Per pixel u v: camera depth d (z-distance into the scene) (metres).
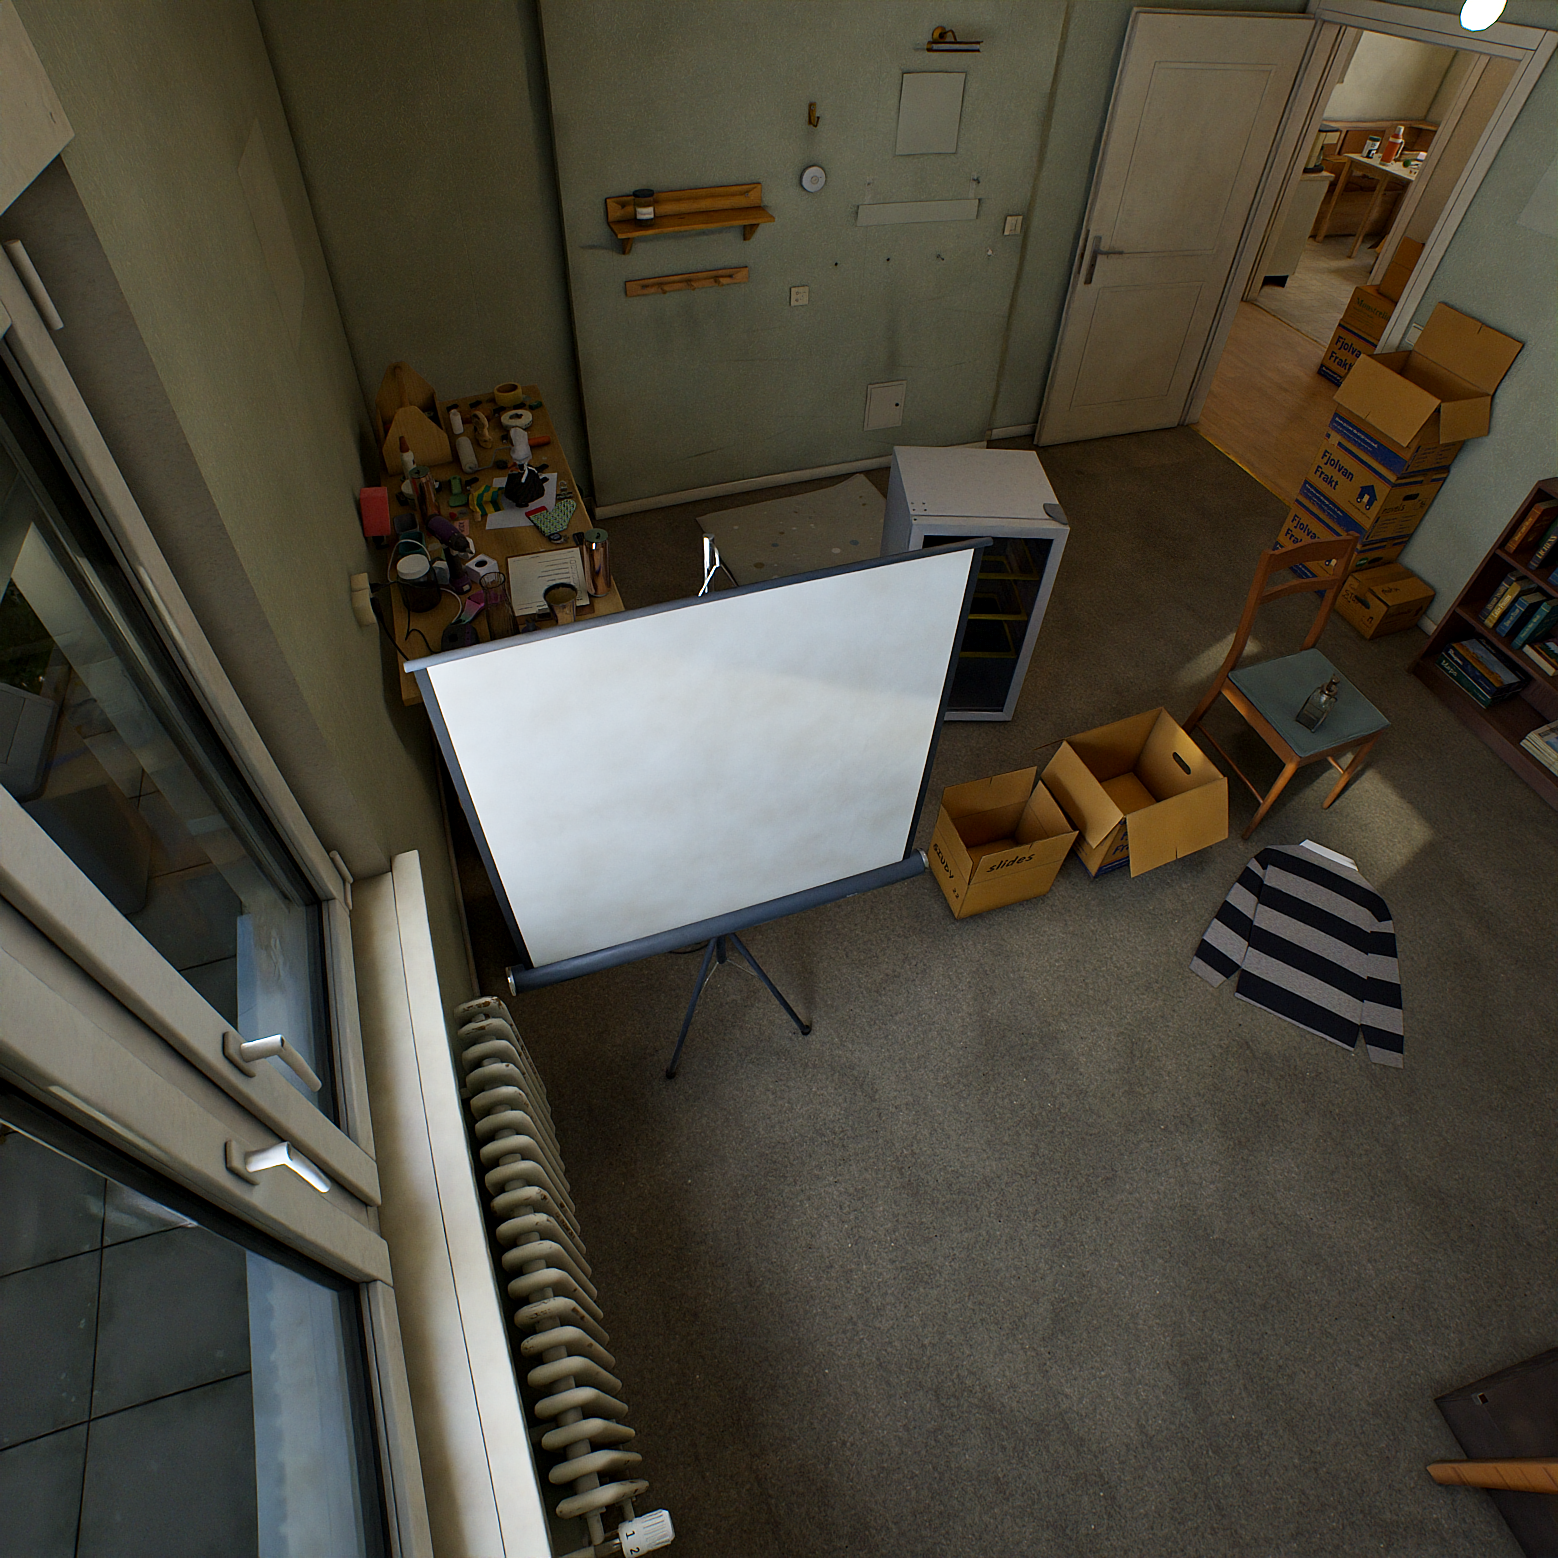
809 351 3.799
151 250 1.019
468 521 2.730
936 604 1.535
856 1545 1.698
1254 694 2.743
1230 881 2.821
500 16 2.590
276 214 2.053
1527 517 2.885
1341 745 2.653
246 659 1.305
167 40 1.288
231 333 1.373
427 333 3.287
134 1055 0.725
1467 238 3.041
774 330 3.672
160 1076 0.759
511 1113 1.620
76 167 0.821
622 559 3.873
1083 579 3.837
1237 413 4.954
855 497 4.134
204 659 1.172
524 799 1.543
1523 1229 2.083
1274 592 2.651
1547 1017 2.478
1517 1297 1.979
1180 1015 2.516
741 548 3.905
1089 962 2.634
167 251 1.087
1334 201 7.067
